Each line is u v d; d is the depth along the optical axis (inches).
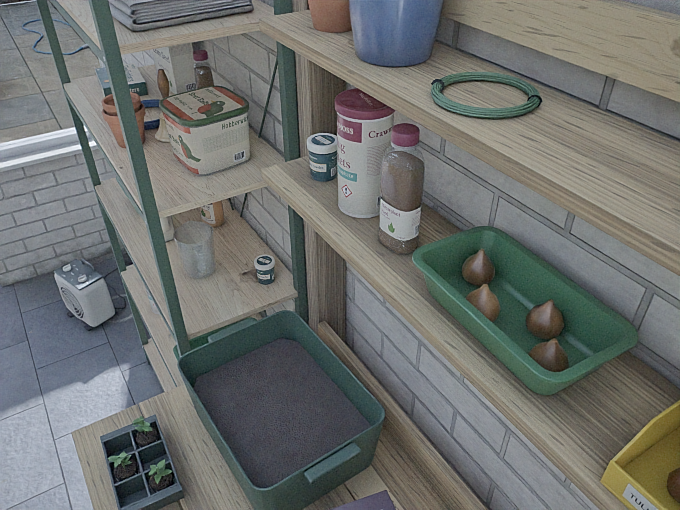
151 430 41.27
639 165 18.87
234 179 48.11
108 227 77.68
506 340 22.70
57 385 91.18
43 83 193.85
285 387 43.69
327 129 39.39
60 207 108.04
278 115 49.81
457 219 32.93
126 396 89.39
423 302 27.70
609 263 24.78
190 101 48.27
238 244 63.49
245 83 53.94
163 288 48.45
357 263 30.29
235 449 39.65
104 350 97.09
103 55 36.75
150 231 44.63
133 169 41.42
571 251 26.39
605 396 23.20
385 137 30.74
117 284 110.71
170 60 59.98
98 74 63.52
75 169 105.79
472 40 27.38
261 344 47.22
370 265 29.99
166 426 44.66
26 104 179.84
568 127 21.17
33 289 109.67
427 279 27.11
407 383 45.35
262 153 51.76
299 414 41.70
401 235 29.85
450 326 26.40
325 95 37.85
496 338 22.88
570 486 32.06
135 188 47.03
